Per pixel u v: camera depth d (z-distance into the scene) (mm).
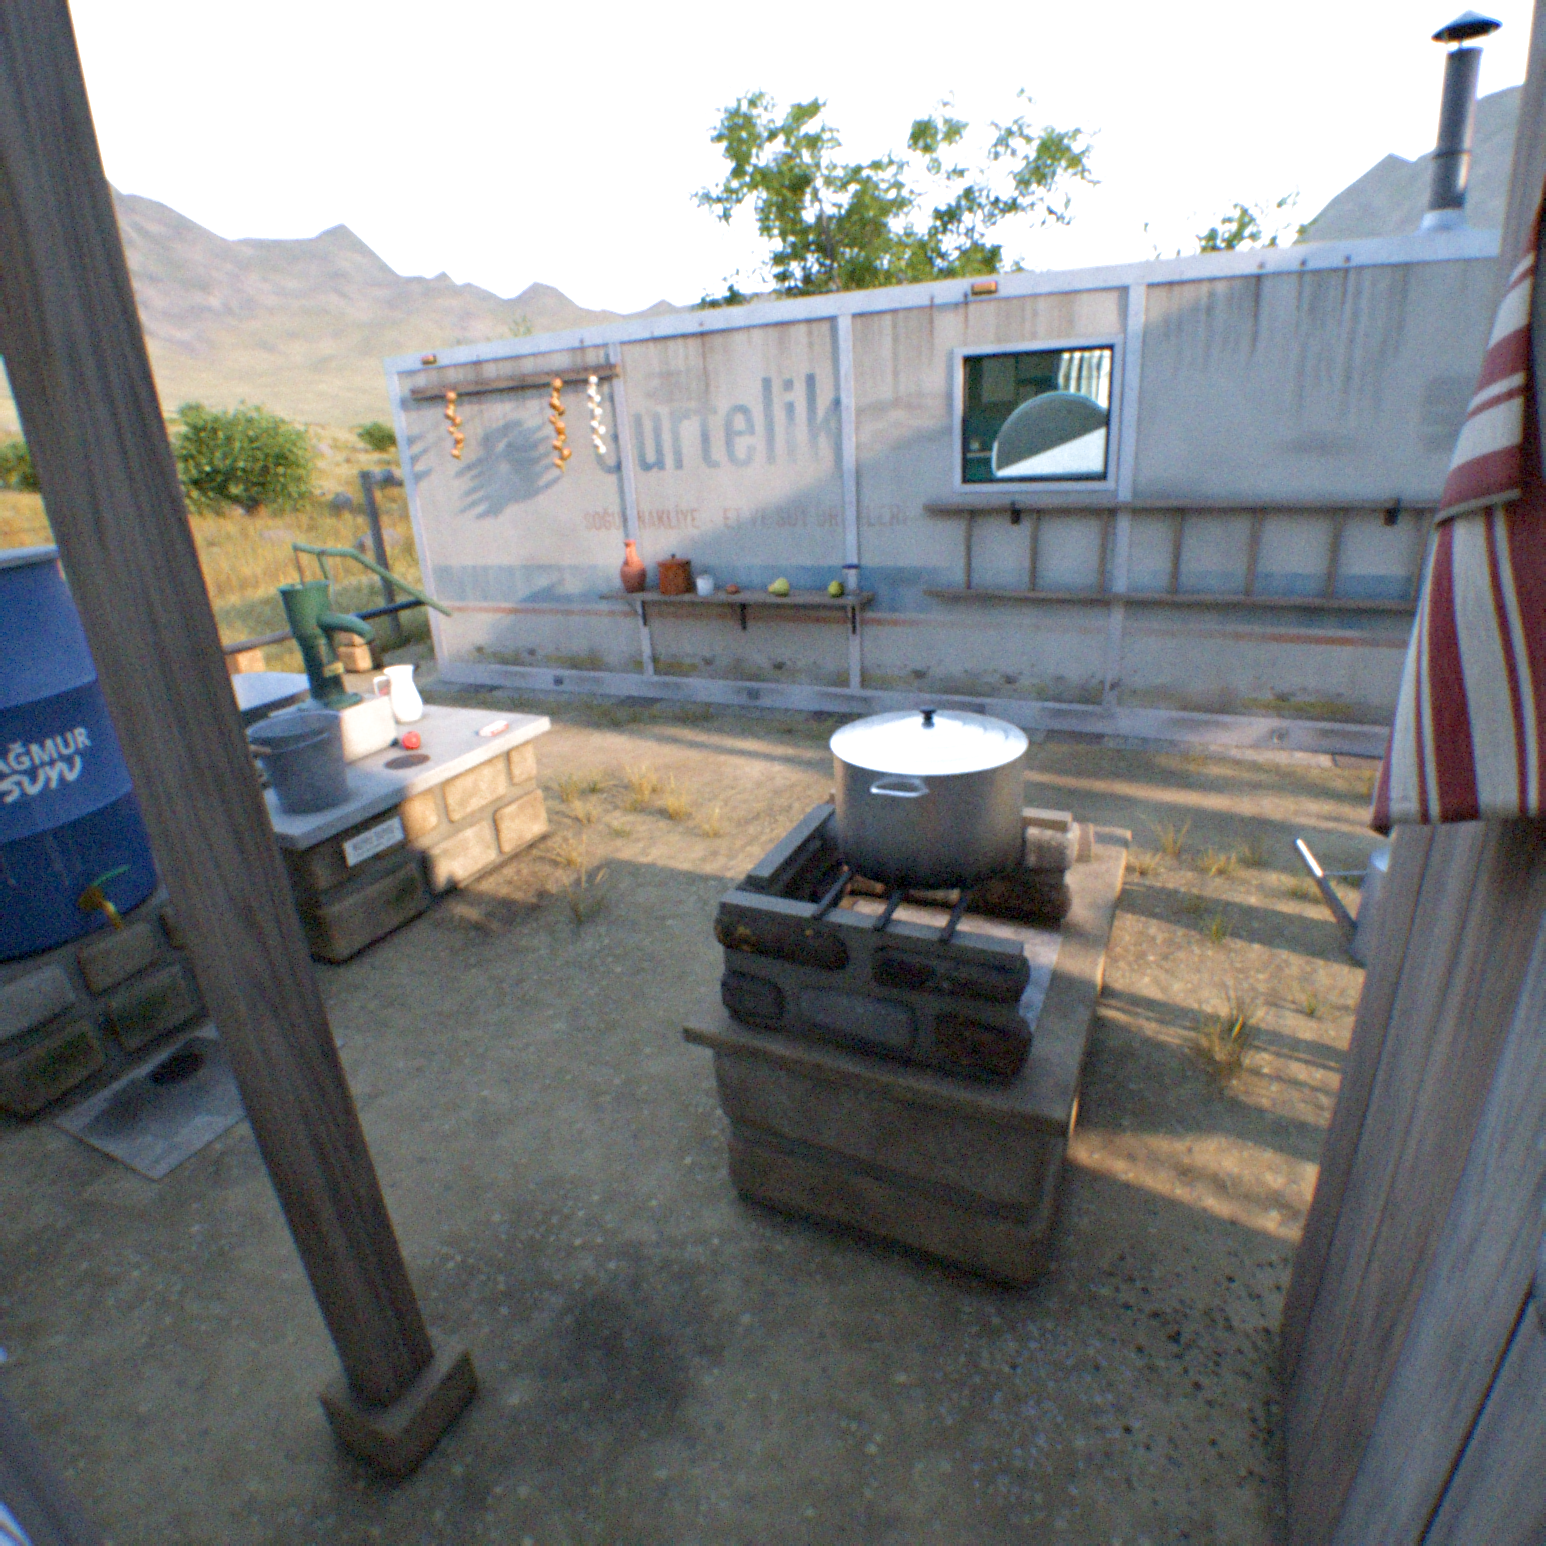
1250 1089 1846
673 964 2438
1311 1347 1104
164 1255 1585
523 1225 1629
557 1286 1502
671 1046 2105
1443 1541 594
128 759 893
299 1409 1307
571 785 3756
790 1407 1286
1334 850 2824
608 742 4295
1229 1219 1544
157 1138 1872
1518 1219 564
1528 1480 490
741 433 4248
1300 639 3542
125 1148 1845
